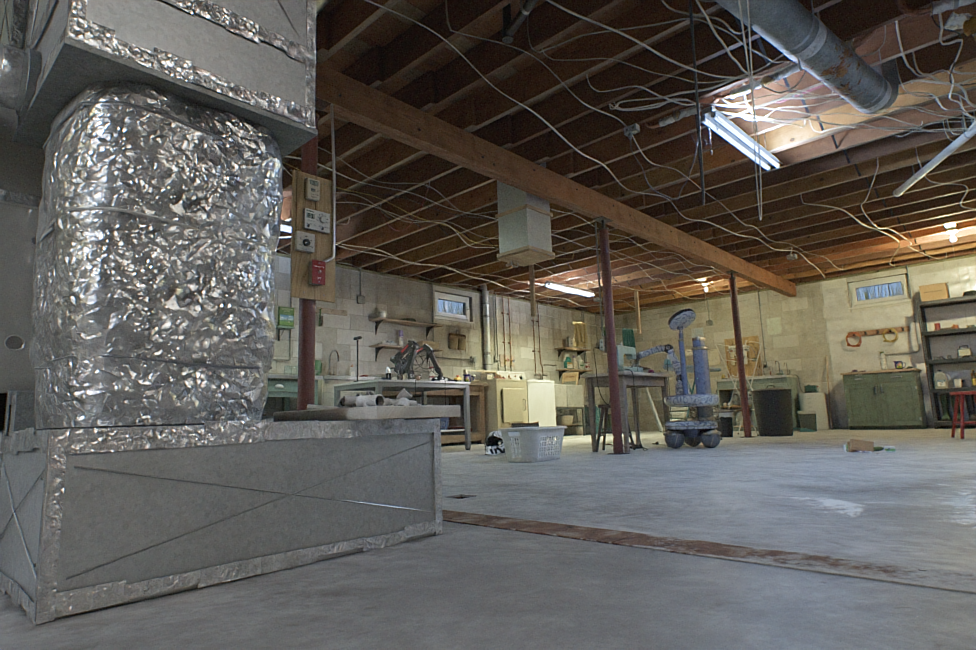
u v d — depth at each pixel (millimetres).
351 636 996
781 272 9175
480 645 937
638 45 3329
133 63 1342
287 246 7318
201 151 1462
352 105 3523
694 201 6012
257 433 1467
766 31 2830
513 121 4501
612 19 3455
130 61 1338
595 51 3520
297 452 1544
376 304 8051
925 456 3982
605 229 5554
